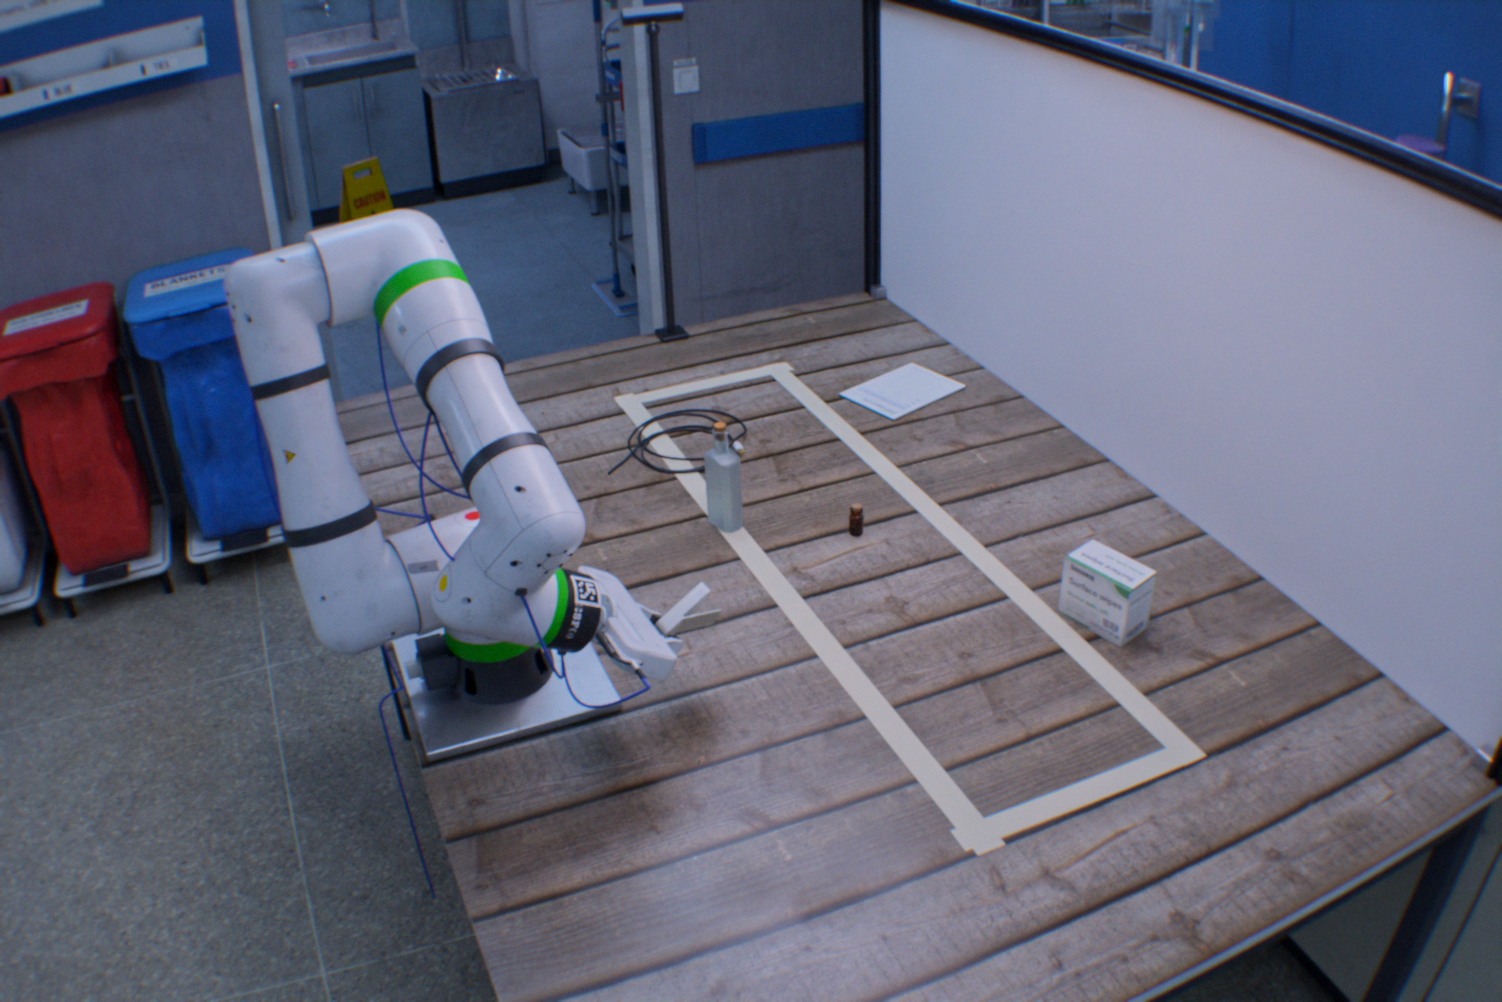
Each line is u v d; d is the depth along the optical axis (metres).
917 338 2.722
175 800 2.791
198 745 2.966
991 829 1.486
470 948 2.430
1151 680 1.710
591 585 1.533
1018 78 2.202
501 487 1.376
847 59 4.120
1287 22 2.396
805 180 4.283
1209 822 1.466
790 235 4.364
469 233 6.251
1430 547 1.549
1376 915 1.955
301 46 6.515
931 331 2.753
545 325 5.150
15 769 2.864
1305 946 2.160
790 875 1.439
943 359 2.627
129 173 3.355
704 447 2.332
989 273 2.479
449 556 1.437
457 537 1.598
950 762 1.593
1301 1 2.337
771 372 2.595
